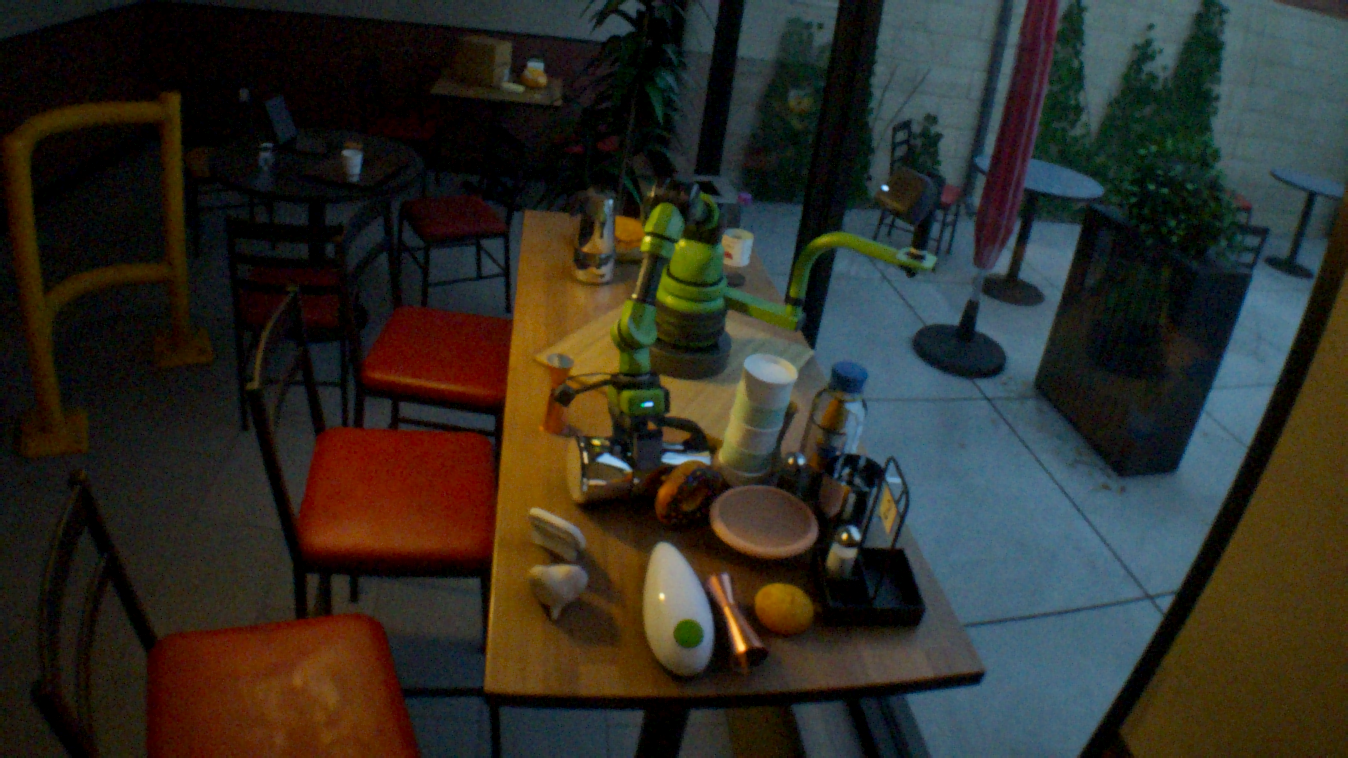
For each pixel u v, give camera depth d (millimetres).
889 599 956
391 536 1330
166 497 2206
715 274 1453
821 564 977
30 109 3822
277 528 2199
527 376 1409
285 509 1236
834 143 2244
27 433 2258
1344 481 574
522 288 1743
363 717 957
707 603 871
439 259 4241
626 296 1771
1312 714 529
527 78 5033
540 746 1643
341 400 2677
